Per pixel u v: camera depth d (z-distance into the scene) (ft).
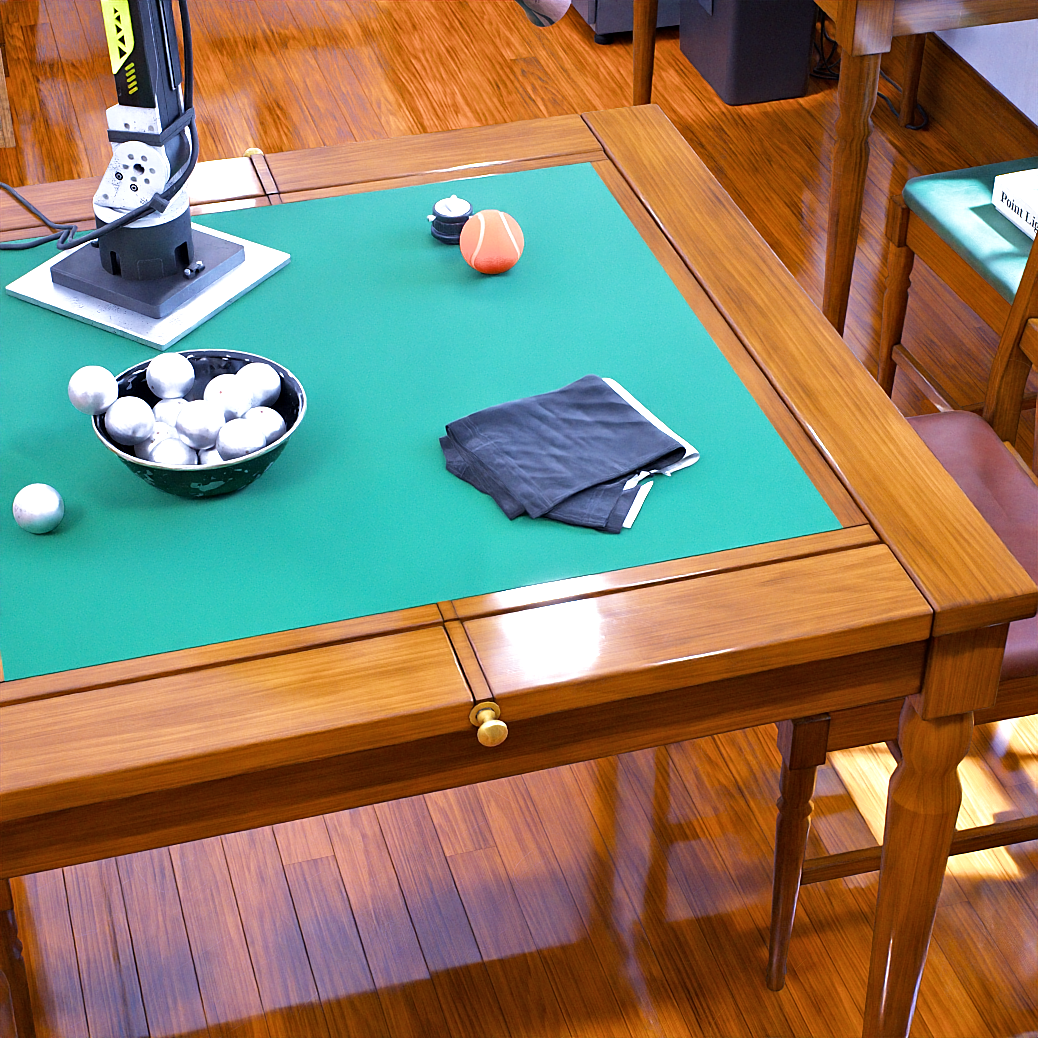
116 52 6.365
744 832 8.375
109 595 5.622
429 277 6.983
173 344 6.645
